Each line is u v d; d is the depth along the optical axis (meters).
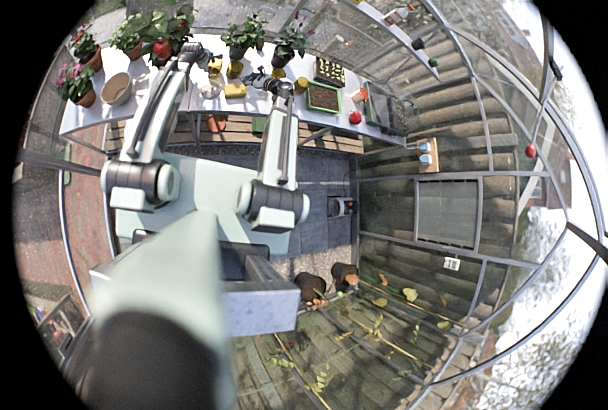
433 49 1.066
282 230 0.419
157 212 0.385
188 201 0.435
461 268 1.219
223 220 0.494
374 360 1.158
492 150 0.920
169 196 0.312
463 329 0.976
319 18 0.993
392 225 1.953
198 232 0.187
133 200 0.232
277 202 0.394
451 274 1.328
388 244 1.980
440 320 1.330
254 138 1.273
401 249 1.822
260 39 0.546
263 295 0.300
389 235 1.962
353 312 1.932
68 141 0.457
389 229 1.958
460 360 0.835
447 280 1.336
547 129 0.843
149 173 0.247
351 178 2.177
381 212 2.045
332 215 1.934
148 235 0.365
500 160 0.865
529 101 1.028
